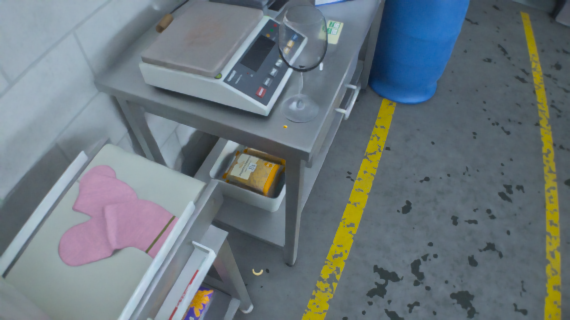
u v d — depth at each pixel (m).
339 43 0.885
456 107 1.891
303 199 1.350
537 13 2.598
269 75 0.744
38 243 0.623
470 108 1.885
